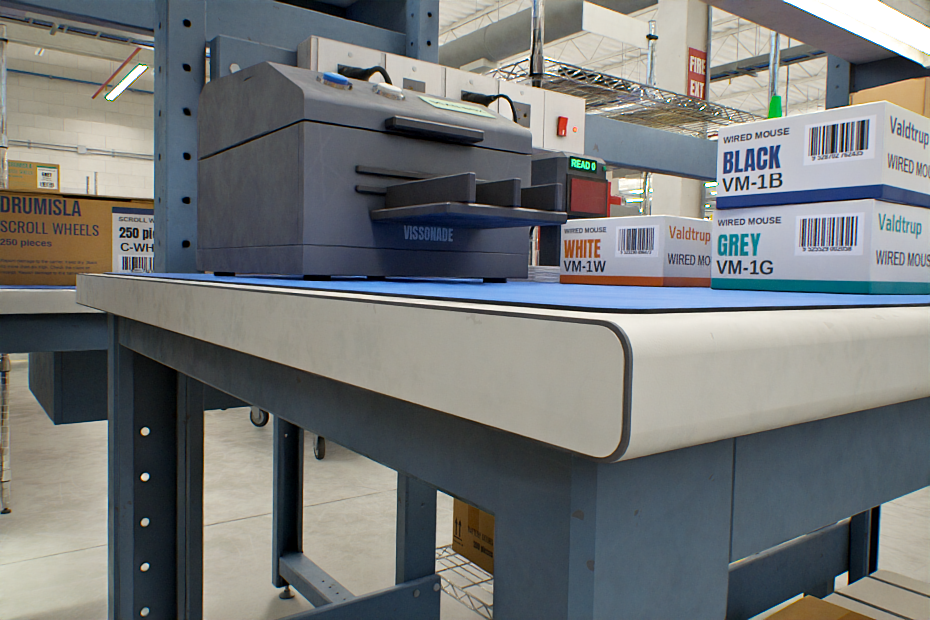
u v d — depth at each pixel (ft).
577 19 21.699
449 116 1.753
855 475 0.976
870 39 4.278
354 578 6.860
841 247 1.367
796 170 1.435
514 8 32.225
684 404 0.534
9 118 35.805
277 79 1.634
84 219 3.789
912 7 3.911
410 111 1.679
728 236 1.563
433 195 1.479
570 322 0.540
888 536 8.302
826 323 0.671
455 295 0.788
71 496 9.101
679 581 0.732
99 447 11.573
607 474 0.658
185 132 2.697
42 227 3.687
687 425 0.538
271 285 1.197
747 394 0.584
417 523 4.606
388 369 0.758
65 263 3.751
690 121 6.660
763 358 0.596
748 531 0.823
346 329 0.835
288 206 1.590
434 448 0.858
